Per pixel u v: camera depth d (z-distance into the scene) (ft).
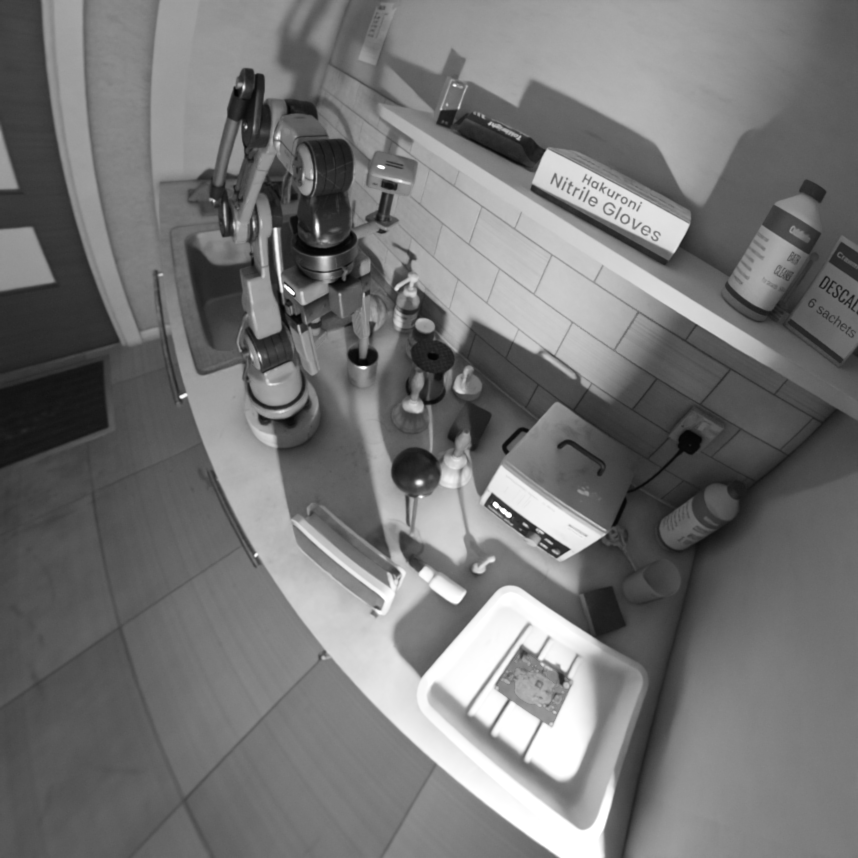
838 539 0.830
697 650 0.860
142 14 1.215
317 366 0.732
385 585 0.697
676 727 0.527
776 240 1.160
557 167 1.401
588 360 2.088
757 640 0.699
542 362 2.241
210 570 1.115
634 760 0.447
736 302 1.250
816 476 1.265
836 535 0.856
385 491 1.305
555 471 1.386
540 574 1.251
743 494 1.475
